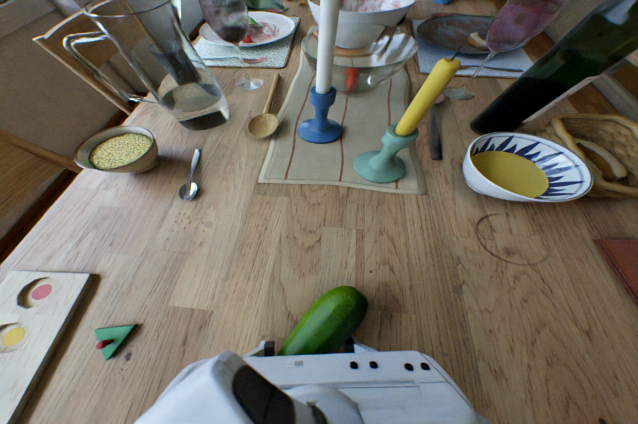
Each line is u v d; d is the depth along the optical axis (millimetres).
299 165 353
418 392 130
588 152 321
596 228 287
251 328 237
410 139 249
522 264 265
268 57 530
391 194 322
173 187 338
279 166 353
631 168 311
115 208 320
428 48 535
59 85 1165
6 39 959
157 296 256
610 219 293
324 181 336
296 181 337
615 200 308
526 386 207
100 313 248
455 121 402
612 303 241
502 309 241
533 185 289
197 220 307
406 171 342
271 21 610
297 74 493
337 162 355
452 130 390
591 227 288
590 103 1494
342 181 335
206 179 345
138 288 261
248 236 293
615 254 261
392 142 259
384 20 435
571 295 246
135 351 228
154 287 261
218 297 254
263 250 282
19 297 253
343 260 273
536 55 1833
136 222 307
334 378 143
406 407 116
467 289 252
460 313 240
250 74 500
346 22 439
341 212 308
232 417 68
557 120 323
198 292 257
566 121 342
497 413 197
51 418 203
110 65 1414
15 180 399
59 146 1200
